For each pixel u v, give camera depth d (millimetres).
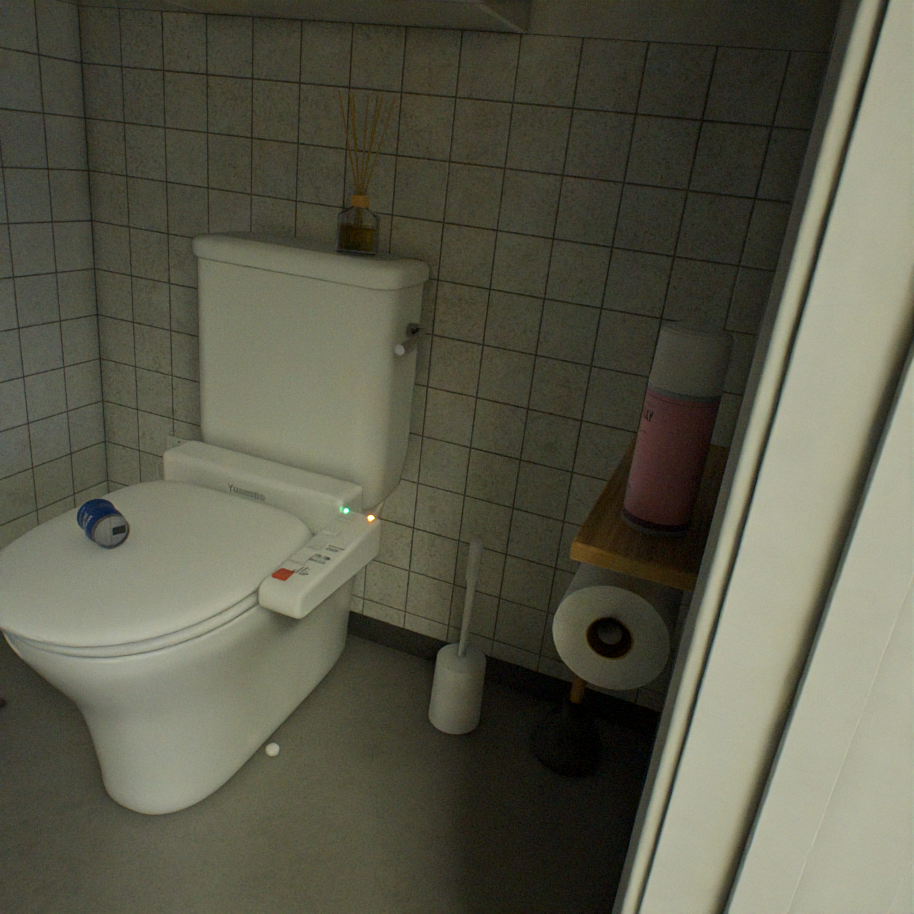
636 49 1152
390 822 1240
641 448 627
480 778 1350
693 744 418
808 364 339
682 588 585
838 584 352
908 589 353
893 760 380
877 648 354
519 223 1295
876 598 347
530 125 1240
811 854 412
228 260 1296
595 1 1152
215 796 1250
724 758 414
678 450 606
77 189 1572
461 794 1311
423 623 1625
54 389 1633
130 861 1124
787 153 1121
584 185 1238
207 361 1384
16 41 1379
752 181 1149
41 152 1476
